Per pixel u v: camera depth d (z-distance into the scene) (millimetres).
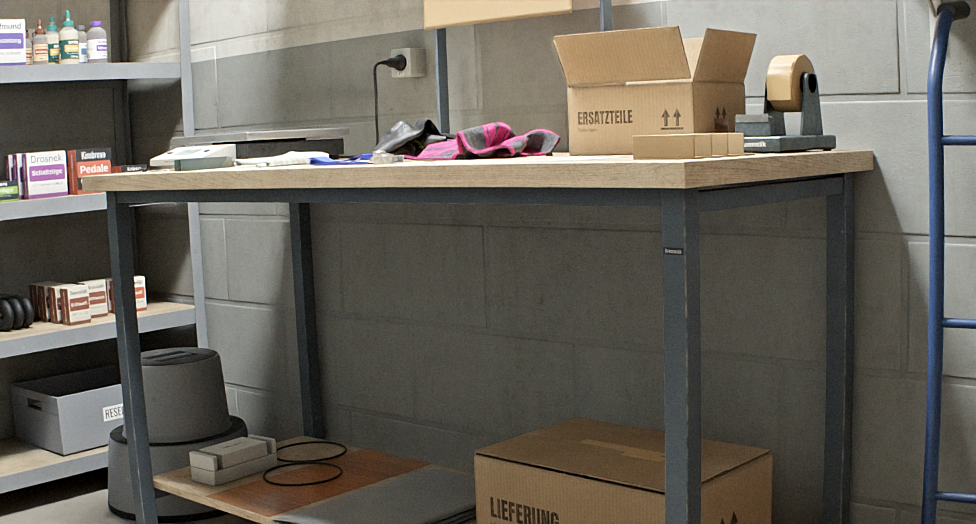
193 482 2688
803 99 1928
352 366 3031
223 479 2671
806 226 2130
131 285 2629
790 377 2197
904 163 1983
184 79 3285
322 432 3106
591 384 2520
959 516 1998
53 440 3148
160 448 2907
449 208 2724
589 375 2520
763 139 1856
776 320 2201
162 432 2945
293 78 3032
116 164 3578
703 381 2330
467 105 2643
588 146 2051
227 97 3234
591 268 2477
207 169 2404
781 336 2198
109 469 3007
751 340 2243
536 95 2508
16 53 2925
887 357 2057
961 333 1954
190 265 3464
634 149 1686
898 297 2027
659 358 2393
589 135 2046
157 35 3434
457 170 1805
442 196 1903
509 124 2569
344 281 3004
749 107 2173
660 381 2399
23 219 3343
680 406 1647
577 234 2489
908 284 2012
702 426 2345
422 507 2406
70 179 3124
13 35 2912
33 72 2918
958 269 1942
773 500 2256
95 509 3035
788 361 2197
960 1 1796
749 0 2137
